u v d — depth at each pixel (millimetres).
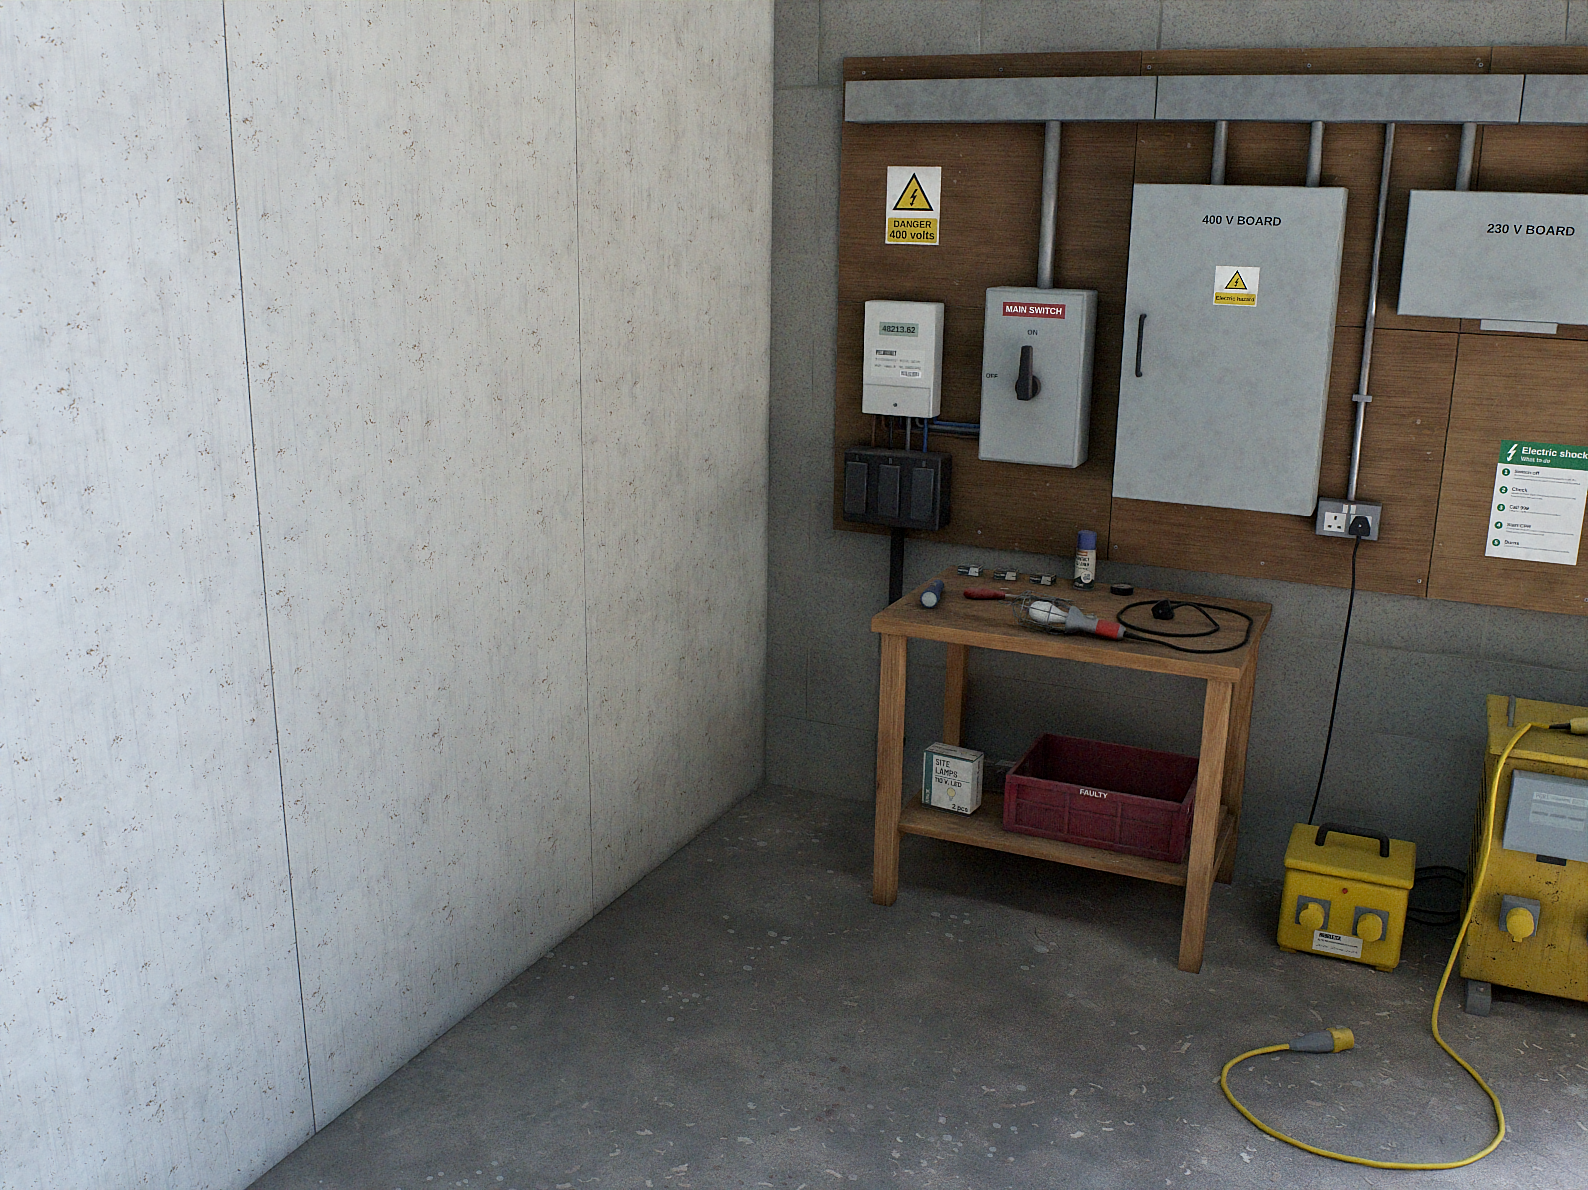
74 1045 2104
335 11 2335
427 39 2552
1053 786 3426
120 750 2125
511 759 3090
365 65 2417
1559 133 3075
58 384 1949
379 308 2531
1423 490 3369
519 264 2895
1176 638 3261
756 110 3759
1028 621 3379
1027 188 3598
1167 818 3333
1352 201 3288
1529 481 3265
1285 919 3347
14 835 1969
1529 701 3292
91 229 1964
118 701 2111
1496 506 3308
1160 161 3448
